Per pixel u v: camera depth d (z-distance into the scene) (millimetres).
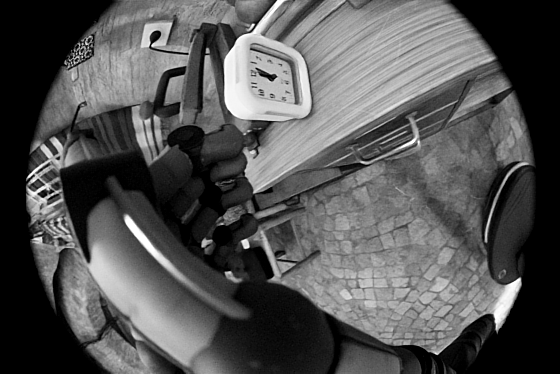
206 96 587
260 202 1001
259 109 110
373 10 57
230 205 85
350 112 122
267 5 104
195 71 166
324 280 1308
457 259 455
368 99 106
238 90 97
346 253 1084
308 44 126
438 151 508
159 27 159
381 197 817
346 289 1133
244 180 87
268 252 1027
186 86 154
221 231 87
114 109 331
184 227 68
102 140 384
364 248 960
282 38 146
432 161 547
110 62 148
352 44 94
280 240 1686
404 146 175
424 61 56
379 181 809
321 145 155
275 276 1031
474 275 330
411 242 703
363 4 57
